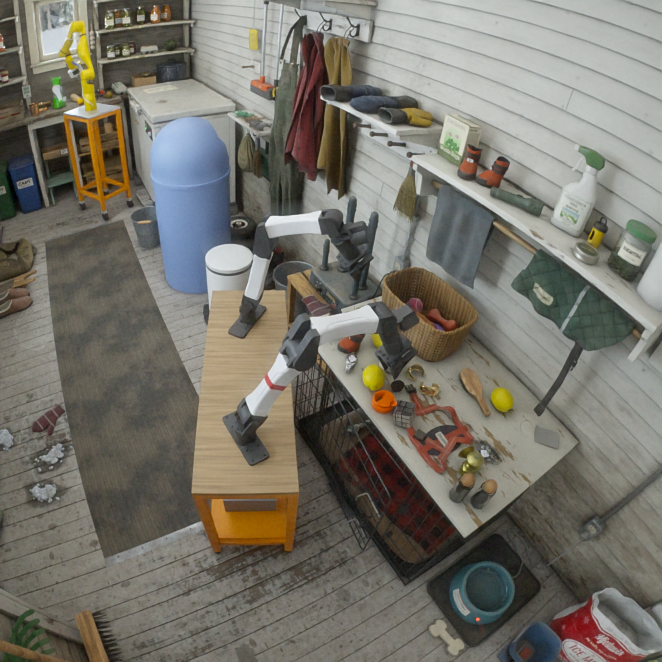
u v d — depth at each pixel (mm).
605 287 928
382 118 1426
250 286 1565
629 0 720
